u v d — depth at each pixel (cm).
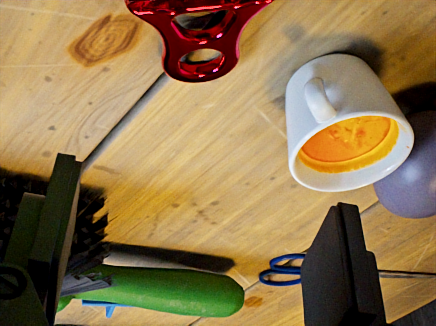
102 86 34.3
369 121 32.0
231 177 41.7
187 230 46.7
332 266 17.2
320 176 34.4
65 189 17.1
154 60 33.0
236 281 53.9
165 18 28.1
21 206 17.6
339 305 16.1
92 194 42.4
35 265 15.5
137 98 35.3
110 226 45.7
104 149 39.0
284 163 40.7
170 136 38.0
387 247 50.9
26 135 37.3
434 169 33.3
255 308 58.8
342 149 33.8
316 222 46.9
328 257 17.7
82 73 33.5
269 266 52.1
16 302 14.8
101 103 35.4
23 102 35.0
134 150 38.9
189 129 37.6
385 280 56.0
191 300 47.4
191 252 49.4
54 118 36.2
